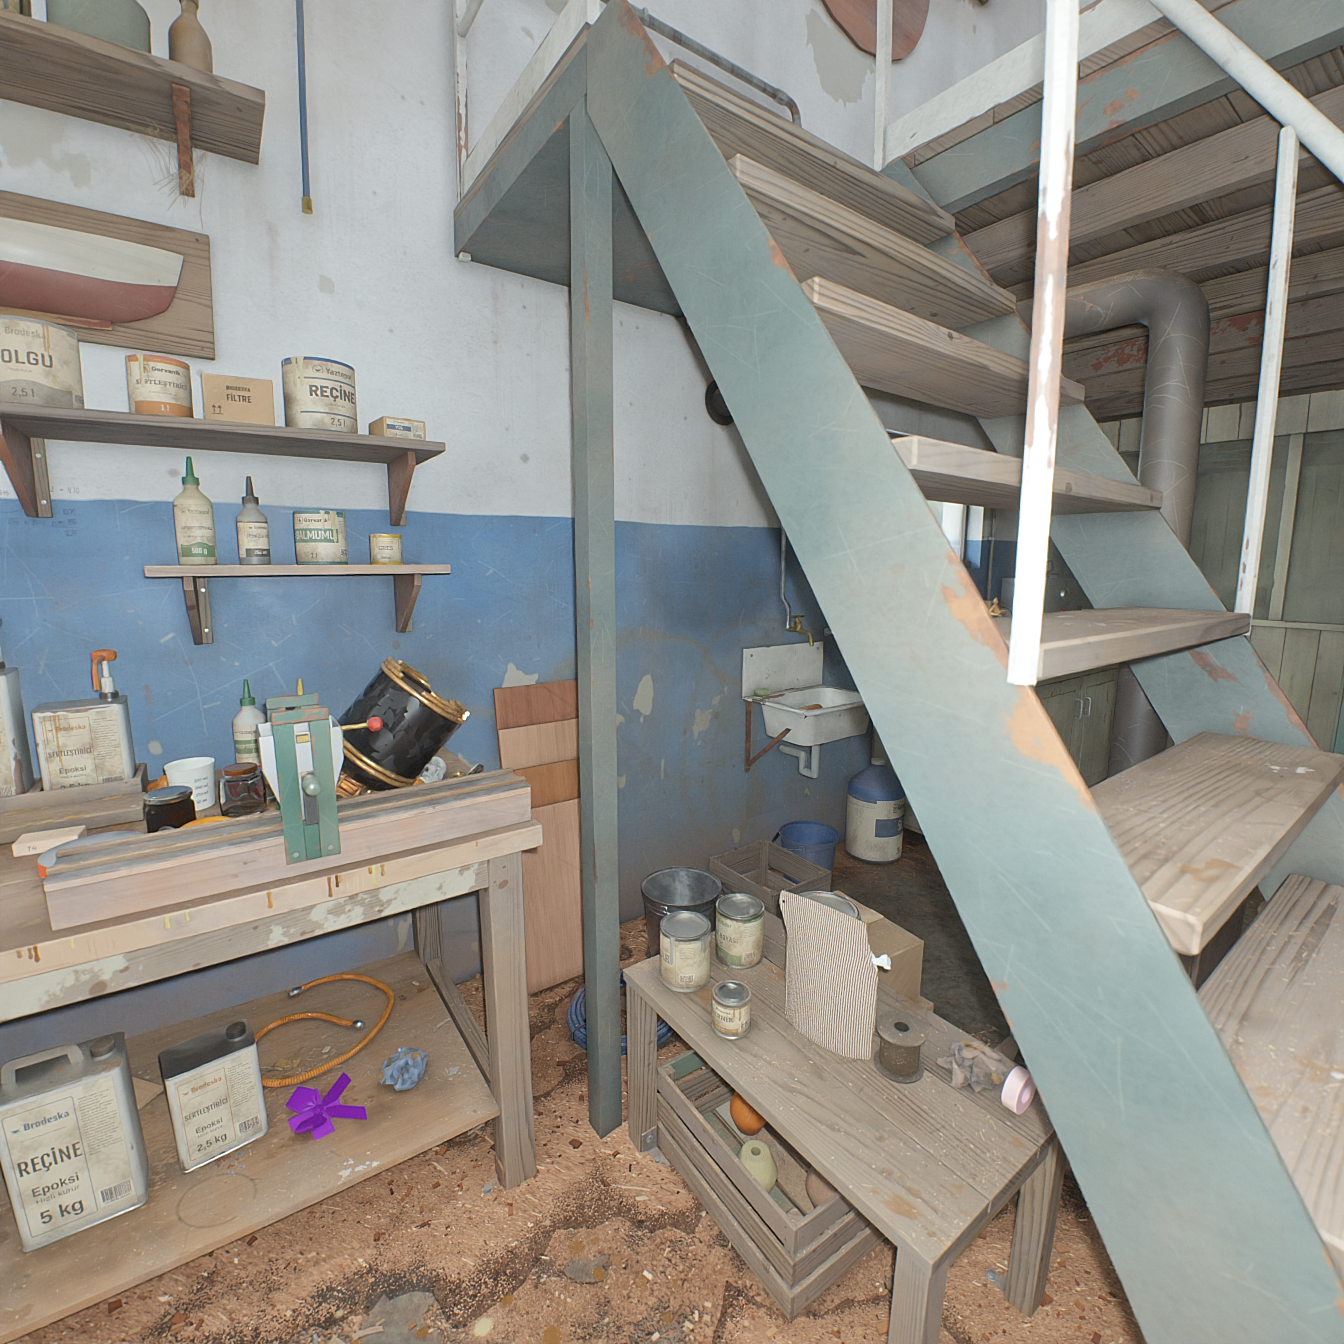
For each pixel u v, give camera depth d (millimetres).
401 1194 1341
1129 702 1346
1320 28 920
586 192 1183
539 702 2096
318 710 1025
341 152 1593
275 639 1652
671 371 2257
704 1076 1540
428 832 1163
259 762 1514
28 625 1363
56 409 1143
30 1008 853
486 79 1771
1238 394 3011
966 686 654
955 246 1410
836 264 1123
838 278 1179
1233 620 982
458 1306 1132
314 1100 1318
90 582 1418
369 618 1781
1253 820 714
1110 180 1509
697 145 914
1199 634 884
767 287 829
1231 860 616
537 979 2032
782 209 946
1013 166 1322
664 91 965
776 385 832
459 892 1210
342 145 1592
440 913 1868
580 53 1152
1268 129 1262
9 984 837
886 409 2967
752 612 2627
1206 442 3247
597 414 1255
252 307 1530
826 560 790
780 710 2507
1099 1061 573
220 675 1590
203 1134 1167
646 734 2390
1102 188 1525
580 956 2122
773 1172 1327
